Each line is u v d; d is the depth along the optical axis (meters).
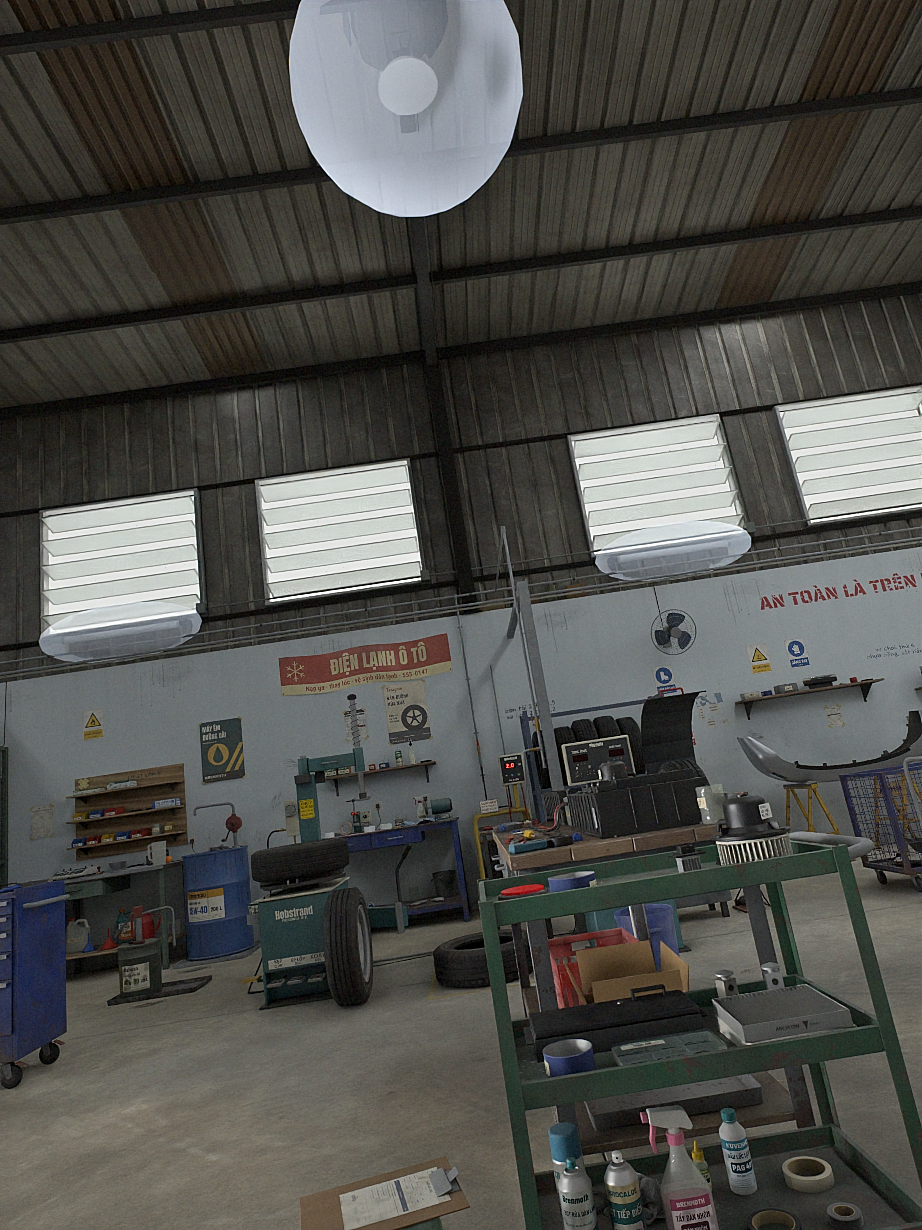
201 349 8.046
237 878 6.514
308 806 5.229
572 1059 1.433
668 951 2.474
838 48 5.954
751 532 7.864
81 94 5.450
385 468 8.082
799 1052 1.381
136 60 5.292
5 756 7.267
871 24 5.803
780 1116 1.760
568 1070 1.429
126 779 7.227
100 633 7.617
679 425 8.362
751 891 1.879
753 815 1.559
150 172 6.077
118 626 7.761
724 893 4.920
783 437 8.215
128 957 5.211
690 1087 1.974
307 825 5.198
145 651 7.488
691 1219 1.373
